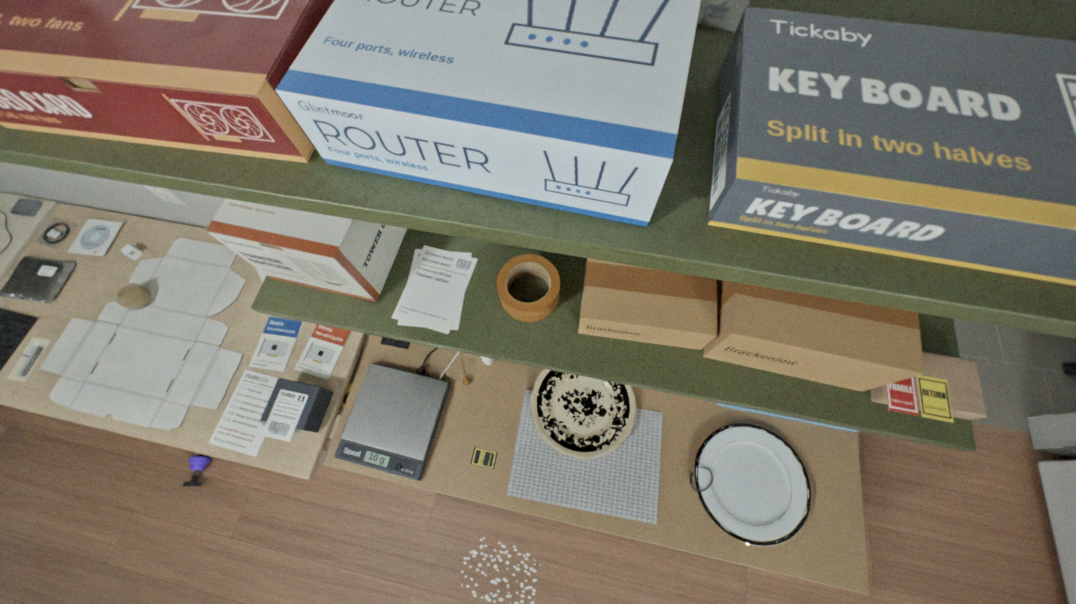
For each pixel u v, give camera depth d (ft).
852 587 3.087
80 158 1.231
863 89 0.977
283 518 5.688
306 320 2.467
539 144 0.899
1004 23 1.294
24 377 3.962
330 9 1.062
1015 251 0.907
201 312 4.142
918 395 2.047
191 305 4.176
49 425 6.299
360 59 0.987
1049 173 0.870
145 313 4.163
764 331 1.896
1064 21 1.288
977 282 0.975
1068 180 0.861
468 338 2.353
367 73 0.968
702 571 5.268
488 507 5.641
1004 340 6.223
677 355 2.269
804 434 3.503
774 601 5.120
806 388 2.176
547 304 2.243
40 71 1.041
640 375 2.236
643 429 3.569
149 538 5.658
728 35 1.321
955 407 2.019
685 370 2.237
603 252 1.072
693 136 1.173
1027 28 1.282
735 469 3.399
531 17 1.020
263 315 4.114
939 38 1.030
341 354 3.930
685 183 1.113
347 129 1.022
